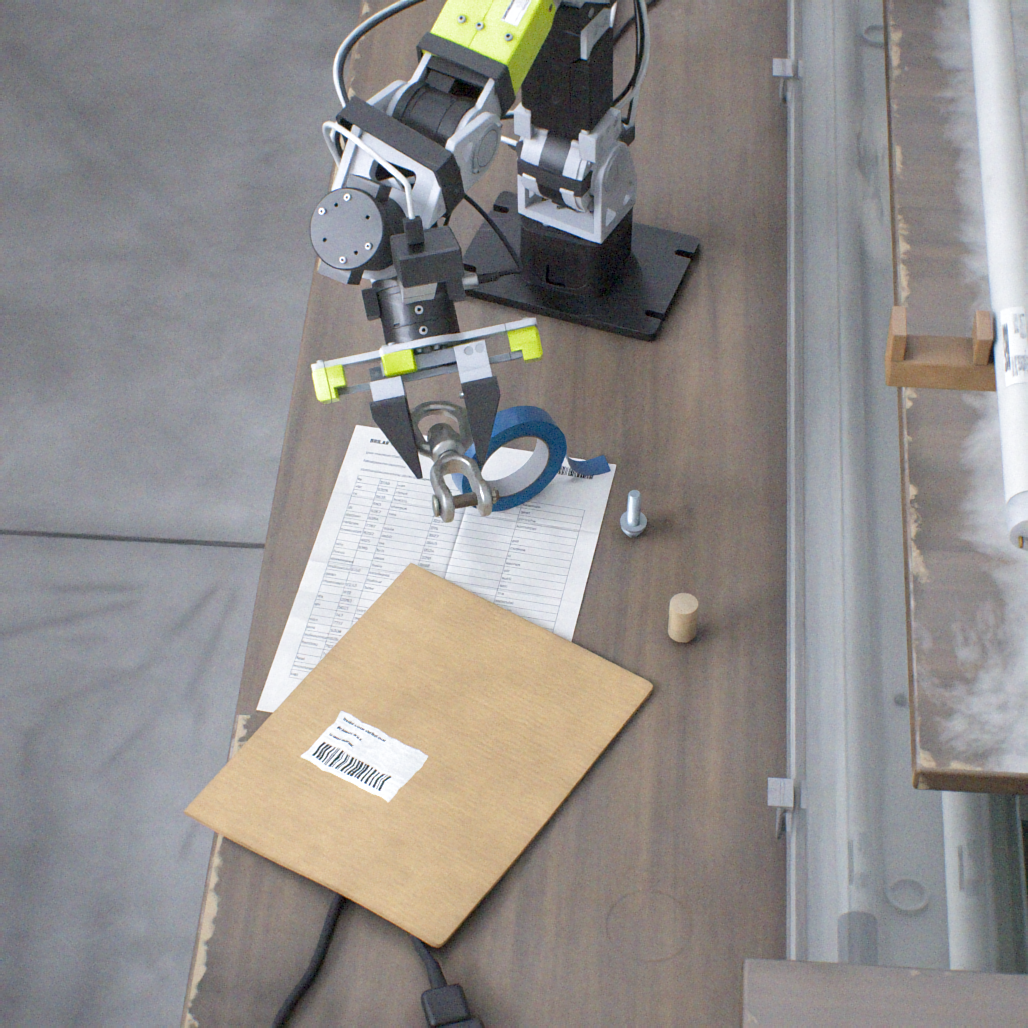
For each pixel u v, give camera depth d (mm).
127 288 3623
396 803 1918
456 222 2349
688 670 2011
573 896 1874
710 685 2001
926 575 1740
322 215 1895
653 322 2251
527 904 1869
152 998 2873
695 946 1846
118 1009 2864
